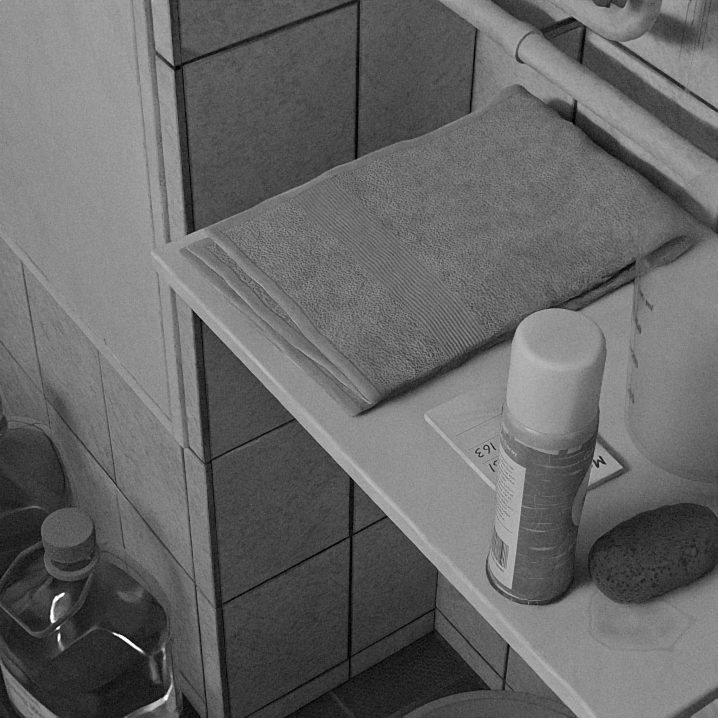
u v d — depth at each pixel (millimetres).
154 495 1599
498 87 1332
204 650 1668
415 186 1170
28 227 1573
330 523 1615
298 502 1561
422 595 1809
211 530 1505
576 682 892
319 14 1212
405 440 1022
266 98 1228
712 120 1132
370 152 1331
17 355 1812
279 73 1221
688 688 890
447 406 1036
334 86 1263
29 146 1473
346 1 1218
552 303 1094
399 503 984
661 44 1145
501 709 1535
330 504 1596
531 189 1170
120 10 1180
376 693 1811
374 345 1051
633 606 930
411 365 1045
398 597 1780
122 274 1404
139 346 1442
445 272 1103
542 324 824
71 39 1283
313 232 1134
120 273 1407
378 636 1804
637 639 913
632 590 916
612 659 903
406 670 1834
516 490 870
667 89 1159
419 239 1127
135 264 1367
